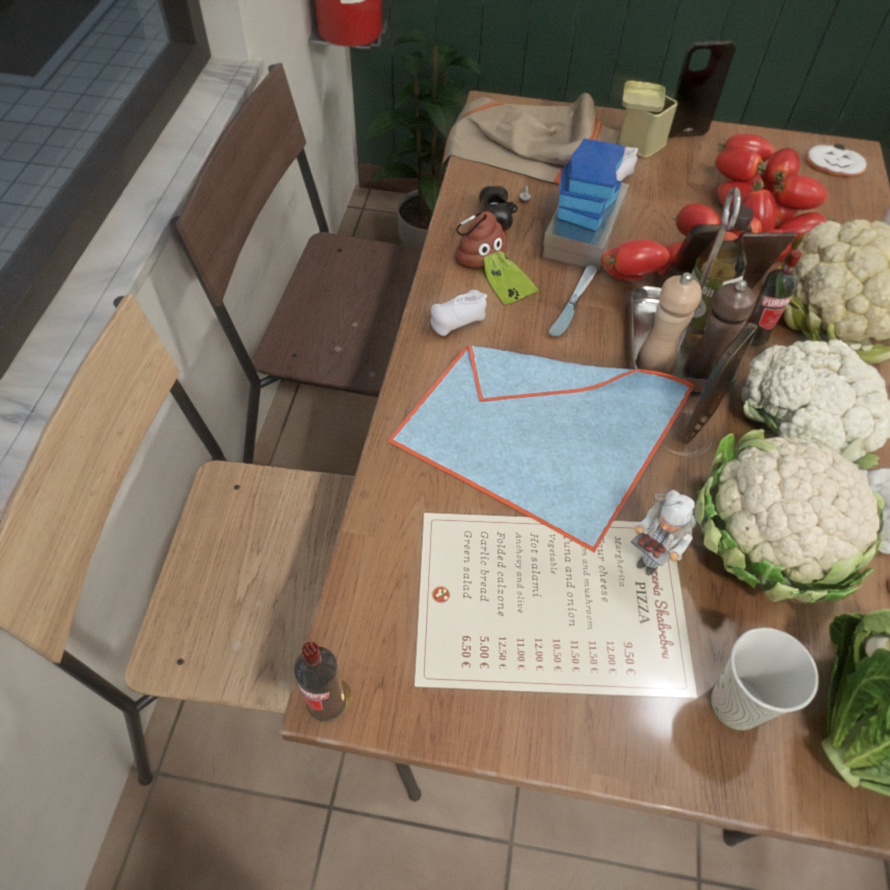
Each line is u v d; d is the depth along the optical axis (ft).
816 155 4.513
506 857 4.642
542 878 4.584
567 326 3.710
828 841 2.487
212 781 4.843
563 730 2.660
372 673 2.757
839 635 2.678
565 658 2.801
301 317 5.060
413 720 2.667
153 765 4.887
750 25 6.284
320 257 5.389
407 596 2.927
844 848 2.498
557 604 2.919
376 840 4.677
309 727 2.646
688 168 4.475
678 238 4.125
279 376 4.806
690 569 3.019
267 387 6.374
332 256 5.397
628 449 3.322
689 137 4.648
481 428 3.367
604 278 3.937
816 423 3.088
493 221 3.831
